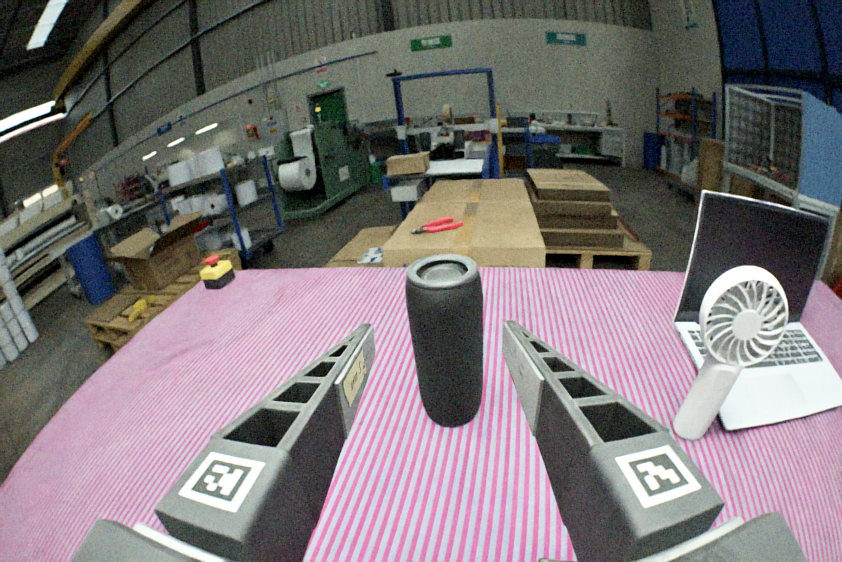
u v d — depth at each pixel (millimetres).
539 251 902
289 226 3948
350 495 303
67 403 410
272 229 3126
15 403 1225
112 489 271
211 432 381
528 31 5229
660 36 4241
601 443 52
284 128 7268
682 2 2942
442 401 342
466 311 290
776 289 168
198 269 2258
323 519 278
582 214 2043
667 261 2114
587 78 5443
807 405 217
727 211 340
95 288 2770
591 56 5156
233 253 2519
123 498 264
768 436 228
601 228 2085
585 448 54
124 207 6731
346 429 90
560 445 67
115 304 1915
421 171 2017
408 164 2010
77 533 189
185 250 2231
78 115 8402
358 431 379
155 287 2012
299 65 6524
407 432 372
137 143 8476
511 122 3550
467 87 6191
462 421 362
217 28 6265
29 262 3134
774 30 1235
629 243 2088
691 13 2863
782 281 342
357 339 118
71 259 2470
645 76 4994
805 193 897
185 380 480
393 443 360
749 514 166
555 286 617
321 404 75
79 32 5985
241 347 555
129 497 268
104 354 1839
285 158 3904
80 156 9588
